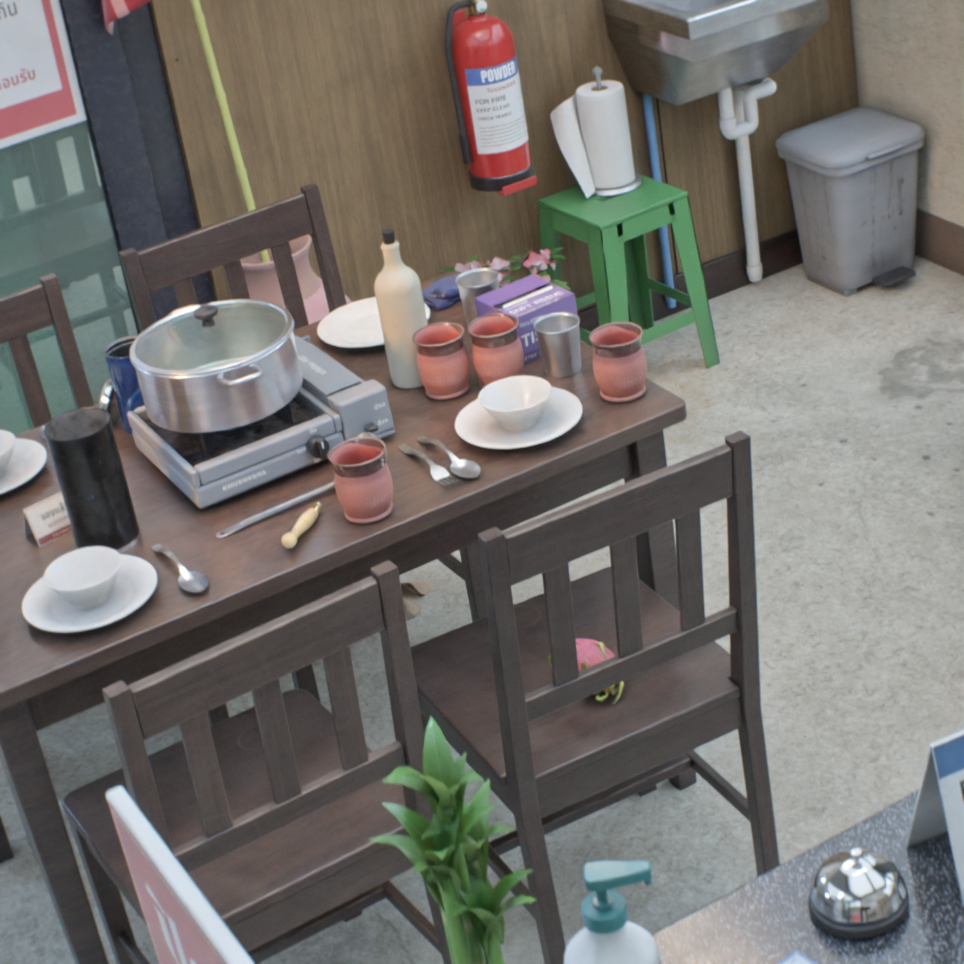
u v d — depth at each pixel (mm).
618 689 3039
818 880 1662
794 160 5026
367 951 3286
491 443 3106
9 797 3804
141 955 3061
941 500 4217
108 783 3026
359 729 2703
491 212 4816
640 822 3467
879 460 4399
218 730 3104
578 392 3236
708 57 4523
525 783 2865
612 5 4714
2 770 3885
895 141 4957
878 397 4647
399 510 2995
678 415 3150
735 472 2777
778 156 5186
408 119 4610
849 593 3972
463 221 4786
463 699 3078
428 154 4671
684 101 4721
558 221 4748
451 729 3034
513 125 4530
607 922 1464
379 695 3918
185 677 2495
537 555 2682
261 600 2950
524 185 4592
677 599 3343
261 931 2767
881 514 4206
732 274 5241
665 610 3204
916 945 1627
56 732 3972
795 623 3912
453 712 3053
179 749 3076
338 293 3944
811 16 4623
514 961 3213
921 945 1626
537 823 2910
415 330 3287
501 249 4869
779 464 4450
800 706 3680
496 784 2966
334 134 4530
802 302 5142
